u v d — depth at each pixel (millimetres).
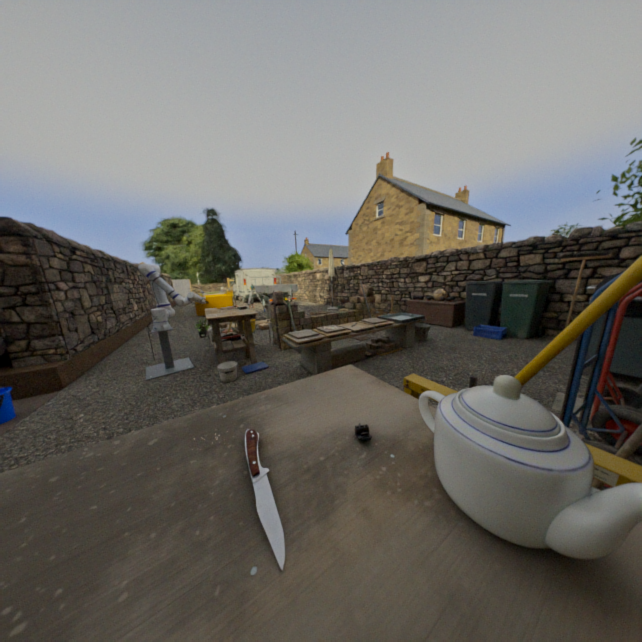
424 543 238
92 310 3221
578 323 502
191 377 2467
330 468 338
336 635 178
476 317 3918
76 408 1919
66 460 376
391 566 220
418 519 261
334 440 397
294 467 342
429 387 991
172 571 223
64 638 183
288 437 409
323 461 351
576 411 1232
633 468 547
